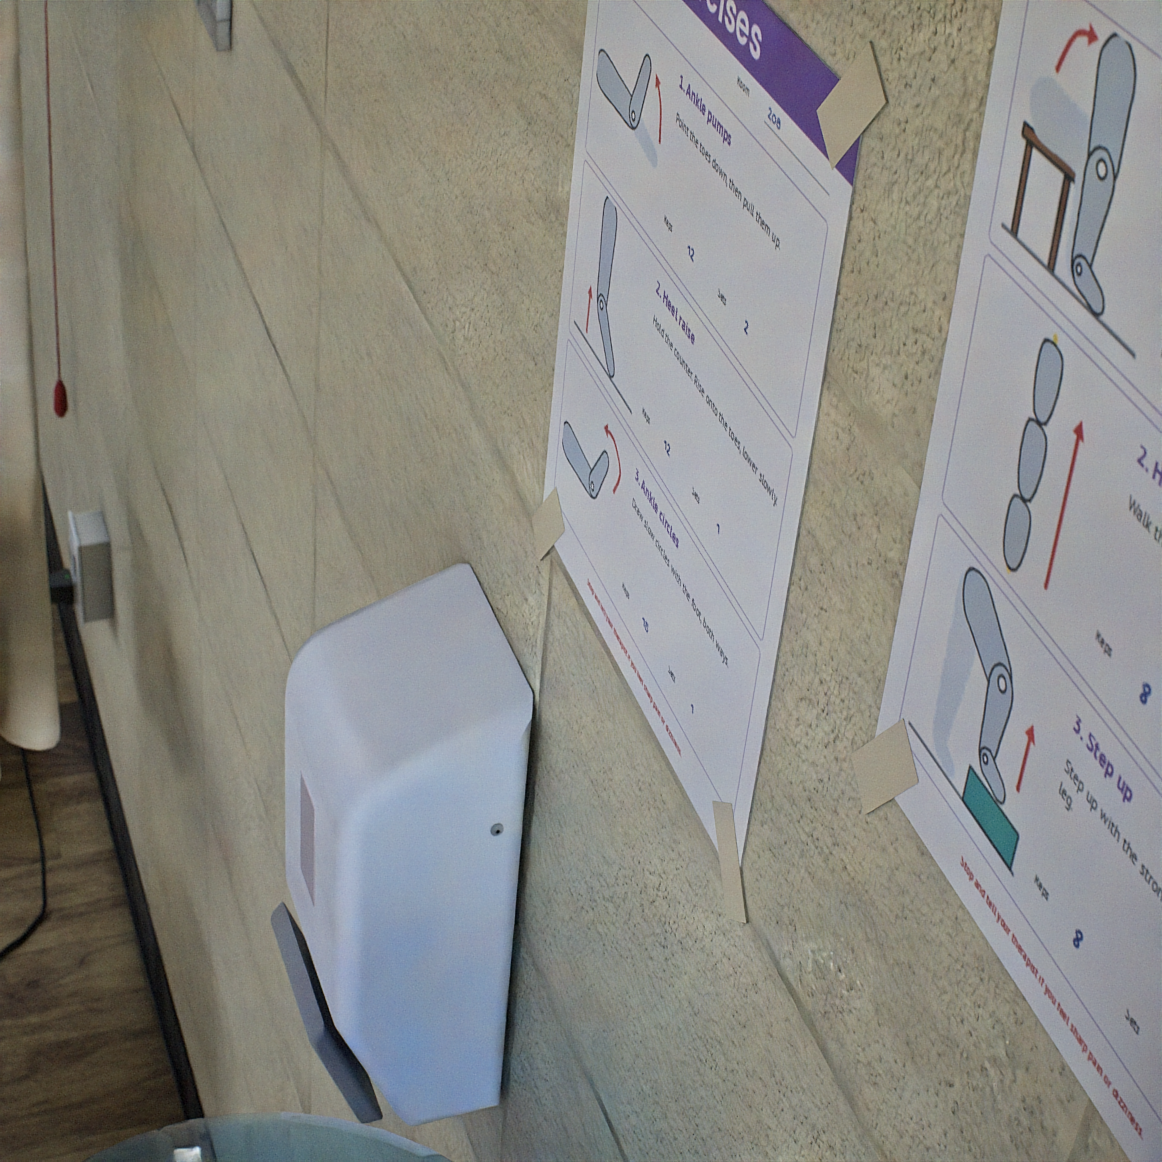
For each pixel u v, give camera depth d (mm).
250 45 1373
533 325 888
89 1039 2529
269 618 1540
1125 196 471
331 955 991
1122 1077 517
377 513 1186
